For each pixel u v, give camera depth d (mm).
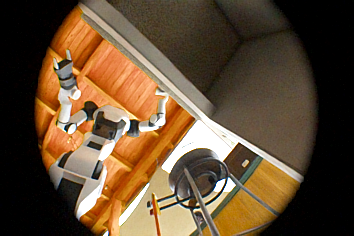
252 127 391
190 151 804
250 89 494
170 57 683
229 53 777
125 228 2565
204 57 737
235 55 760
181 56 698
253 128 386
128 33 421
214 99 659
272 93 399
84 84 2063
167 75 494
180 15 645
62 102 708
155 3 596
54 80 1851
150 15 605
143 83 2238
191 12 656
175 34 662
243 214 829
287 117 315
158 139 2184
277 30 543
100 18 385
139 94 2253
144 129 1113
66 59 612
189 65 723
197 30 689
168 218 2900
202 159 721
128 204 2408
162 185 2572
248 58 629
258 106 417
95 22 541
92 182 383
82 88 2066
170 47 671
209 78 777
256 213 766
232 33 752
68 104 729
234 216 868
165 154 2469
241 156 1252
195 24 678
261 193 827
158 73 538
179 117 2103
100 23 474
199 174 737
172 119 2226
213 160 734
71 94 699
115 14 394
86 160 442
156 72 557
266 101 402
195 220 720
